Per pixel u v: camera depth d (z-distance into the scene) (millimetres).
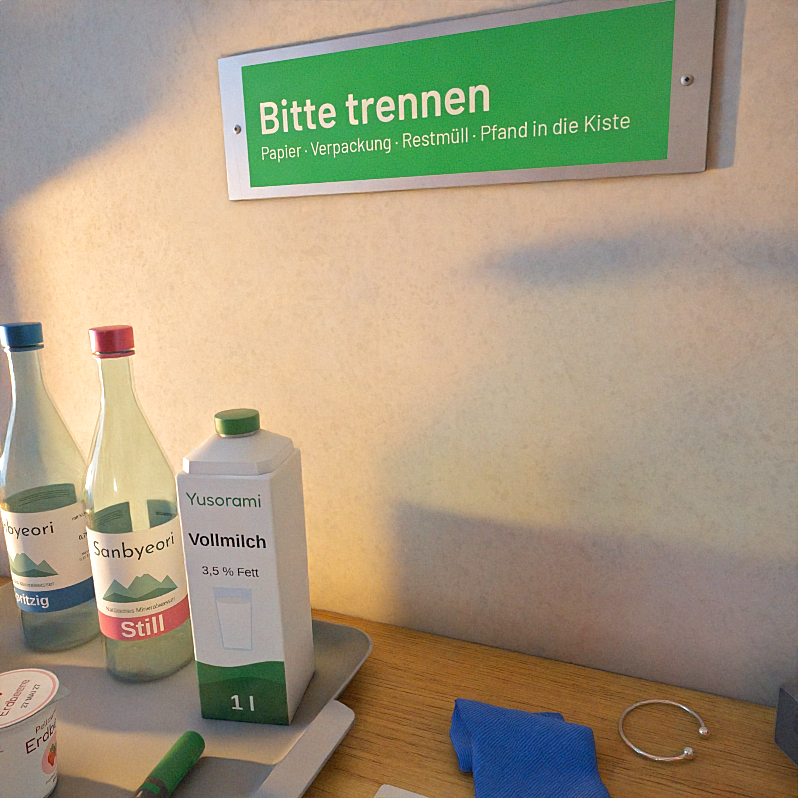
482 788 466
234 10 603
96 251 728
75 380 783
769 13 451
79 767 499
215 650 528
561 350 554
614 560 574
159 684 591
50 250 754
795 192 467
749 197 478
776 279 482
